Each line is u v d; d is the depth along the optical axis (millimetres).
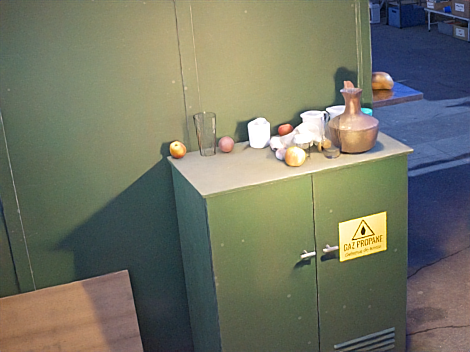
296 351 3033
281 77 3122
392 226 3003
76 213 3002
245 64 3051
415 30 9598
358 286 3037
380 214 2964
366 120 2892
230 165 2902
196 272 3029
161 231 3153
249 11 2987
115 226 3076
